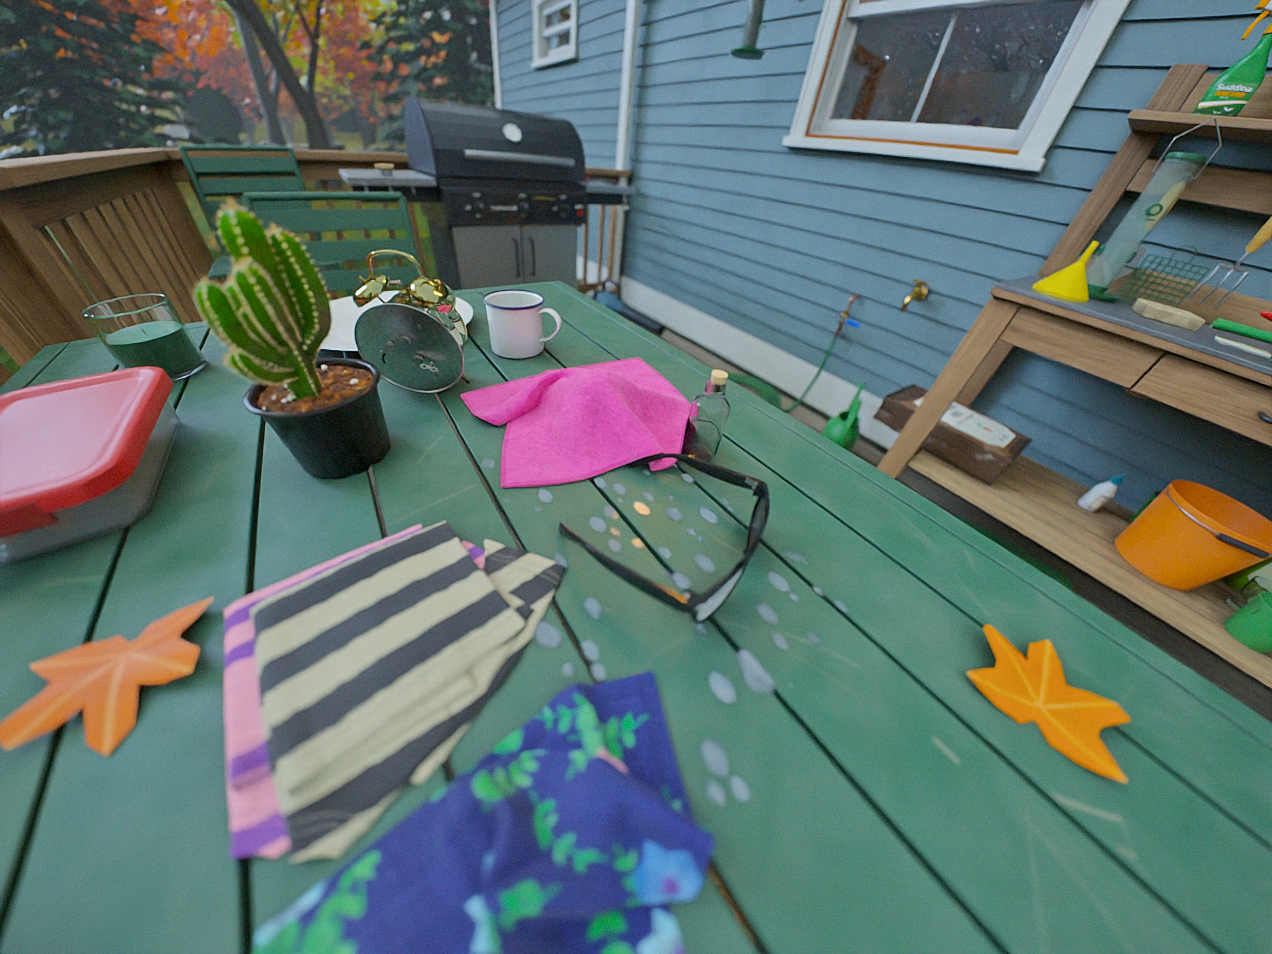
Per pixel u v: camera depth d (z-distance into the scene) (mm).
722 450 422
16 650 195
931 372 1543
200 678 200
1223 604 845
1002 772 200
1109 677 247
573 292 837
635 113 2418
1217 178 809
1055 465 1302
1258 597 743
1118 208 999
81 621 213
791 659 245
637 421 374
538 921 136
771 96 1701
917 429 1165
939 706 227
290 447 304
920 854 173
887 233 1518
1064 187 1077
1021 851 172
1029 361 1280
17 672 186
